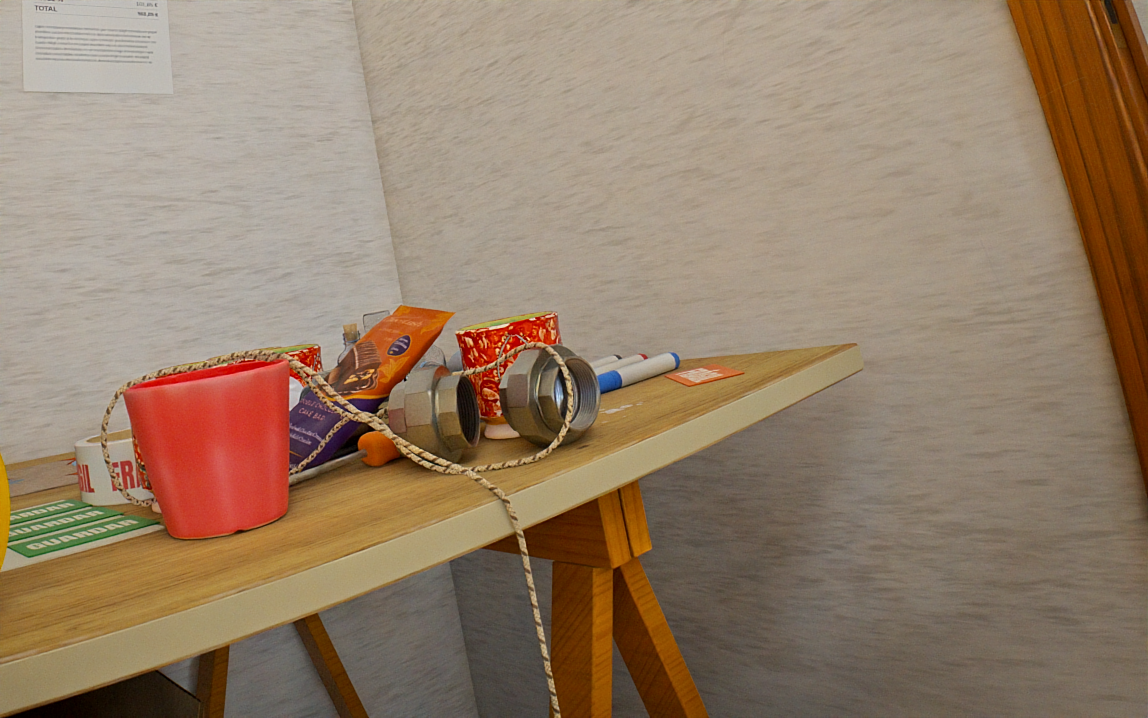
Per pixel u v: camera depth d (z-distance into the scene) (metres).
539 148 1.182
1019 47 0.727
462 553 0.490
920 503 0.766
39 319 1.090
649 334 1.027
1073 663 0.642
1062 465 0.672
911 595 0.762
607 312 1.079
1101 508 0.644
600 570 0.595
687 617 0.958
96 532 0.568
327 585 0.439
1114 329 0.643
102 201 1.189
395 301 1.399
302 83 1.437
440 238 1.337
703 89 0.985
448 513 0.496
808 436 0.862
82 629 0.377
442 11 1.351
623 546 0.591
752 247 0.927
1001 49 0.739
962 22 0.767
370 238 1.412
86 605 0.413
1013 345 0.715
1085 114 0.673
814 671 0.829
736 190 0.946
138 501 0.549
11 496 0.759
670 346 1.003
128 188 1.216
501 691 1.191
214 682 0.951
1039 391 0.694
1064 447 0.673
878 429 0.805
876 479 0.801
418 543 0.476
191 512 0.525
